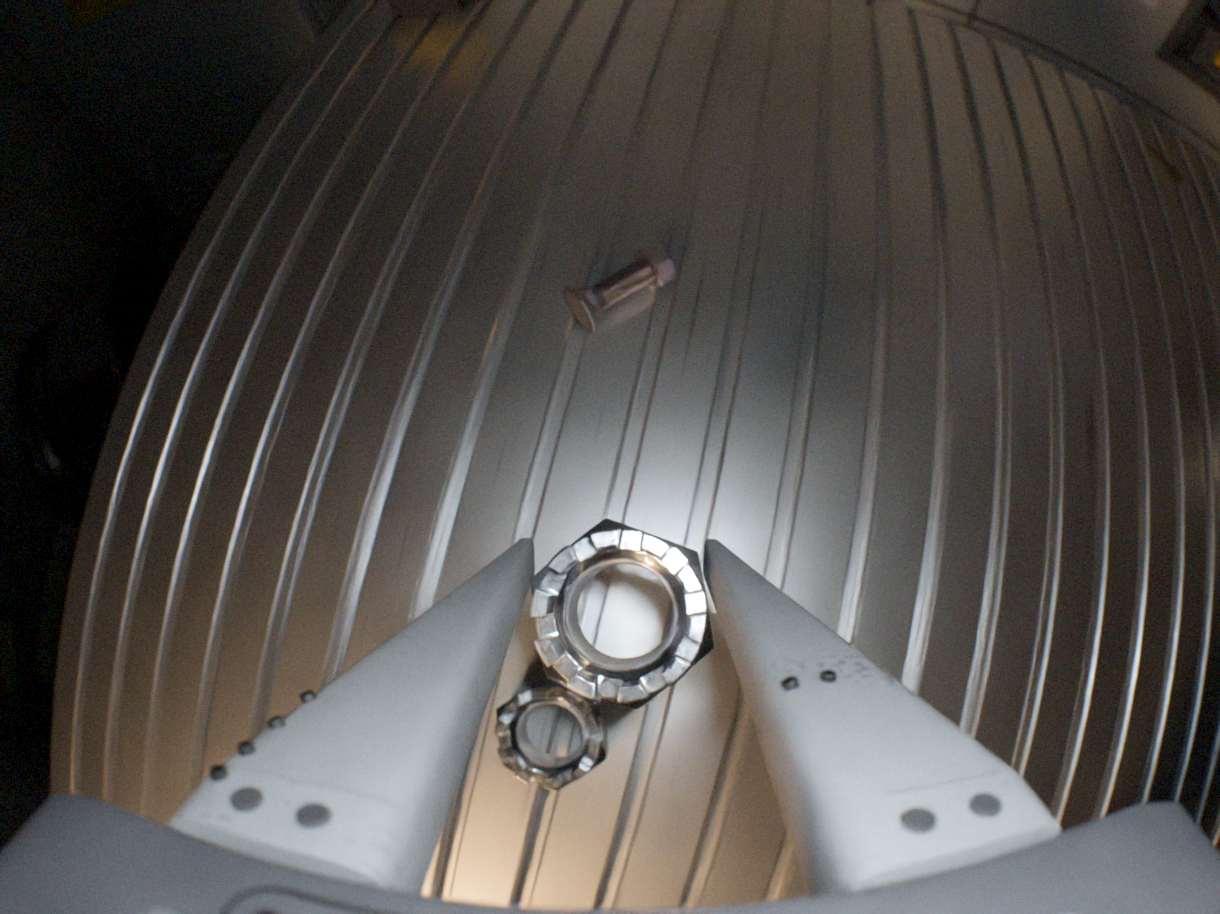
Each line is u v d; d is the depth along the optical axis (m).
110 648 0.291
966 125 0.352
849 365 0.308
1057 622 0.264
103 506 0.316
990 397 0.299
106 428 0.821
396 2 0.402
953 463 0.291
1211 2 0.253
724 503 0.294
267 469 0.314
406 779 0.067
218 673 0.285
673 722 0.269
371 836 0.056
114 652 0.290
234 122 0.914
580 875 0.251
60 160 0.972
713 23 0.388
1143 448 0.287
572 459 0.304
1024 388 0.299
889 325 0.314
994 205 0.333
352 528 0.302
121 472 0.323
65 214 1.058
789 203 0.337
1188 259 0.317
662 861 0.251
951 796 0.058
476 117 0.371
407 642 0.105
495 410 0.313
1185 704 0.238
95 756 0.272
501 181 0.353
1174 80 0.387
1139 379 0.297
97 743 0.274
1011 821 0.051
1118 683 0.250
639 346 0.317
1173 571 0.261
